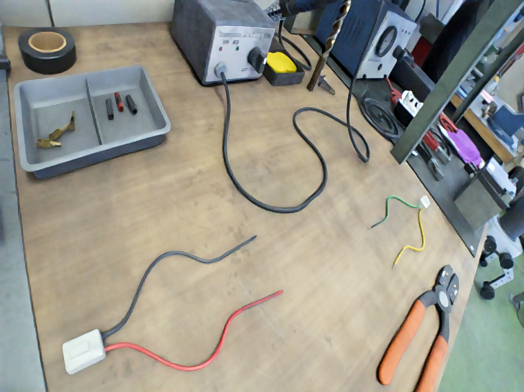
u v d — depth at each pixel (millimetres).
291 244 276
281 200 303
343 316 253
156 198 245
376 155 444
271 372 202
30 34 268
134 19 394
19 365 141
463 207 463
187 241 235
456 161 608
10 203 186
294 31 606
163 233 230
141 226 225
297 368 211
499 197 407
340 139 422
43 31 279
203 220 253
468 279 369
